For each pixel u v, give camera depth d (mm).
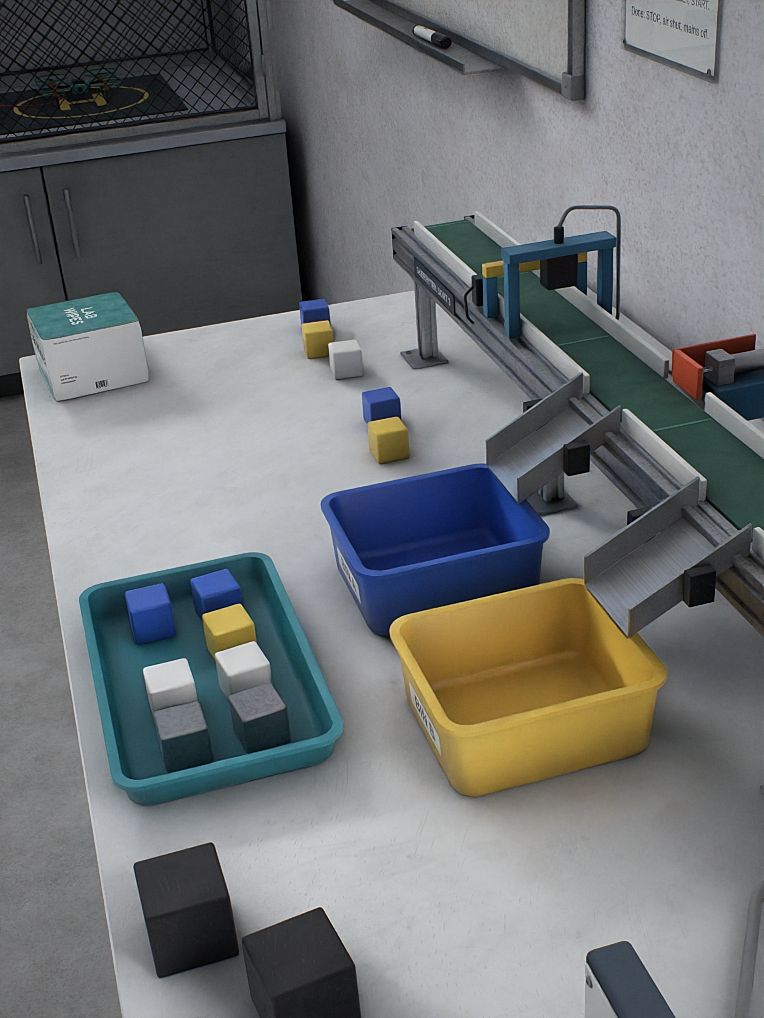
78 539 1291
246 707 982
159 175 3252
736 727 985
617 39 1585
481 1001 786
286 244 3428
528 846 894
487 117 2058
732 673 1042
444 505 1224
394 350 1644
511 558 1105
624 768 955
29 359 1697
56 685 2349
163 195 3277
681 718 999
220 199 3323
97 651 1072
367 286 3013
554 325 1316
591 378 1202
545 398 1168
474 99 2098
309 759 969
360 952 824
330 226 3252
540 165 1892
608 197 1697
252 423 1490
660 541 996
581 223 1795
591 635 1043
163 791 942
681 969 797
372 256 2915
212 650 1089
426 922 842
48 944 1831
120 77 3856
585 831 902
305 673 1048
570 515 1269
